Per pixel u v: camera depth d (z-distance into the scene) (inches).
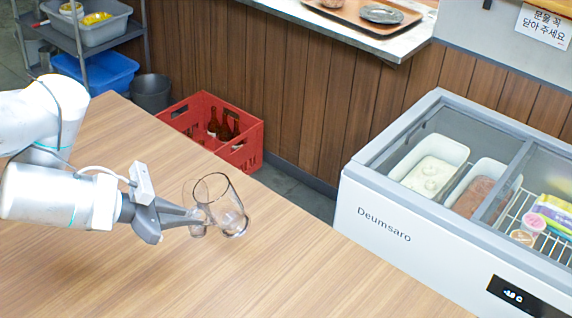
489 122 69.99
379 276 46.66
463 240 53.61
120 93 120.69
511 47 68.45
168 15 111.50
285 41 94.01
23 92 32.70
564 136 69.18
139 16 118.32
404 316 43.43
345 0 83.18
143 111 64.33
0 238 47.21
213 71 110.62
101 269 45.42
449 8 71.60
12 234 47.72
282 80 99.05
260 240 49.27
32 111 32.35
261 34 96.91
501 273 52.26
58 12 116.33
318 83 93.74
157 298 43.51
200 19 105.61
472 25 70.61
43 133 33.32
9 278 43.79
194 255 47.40
